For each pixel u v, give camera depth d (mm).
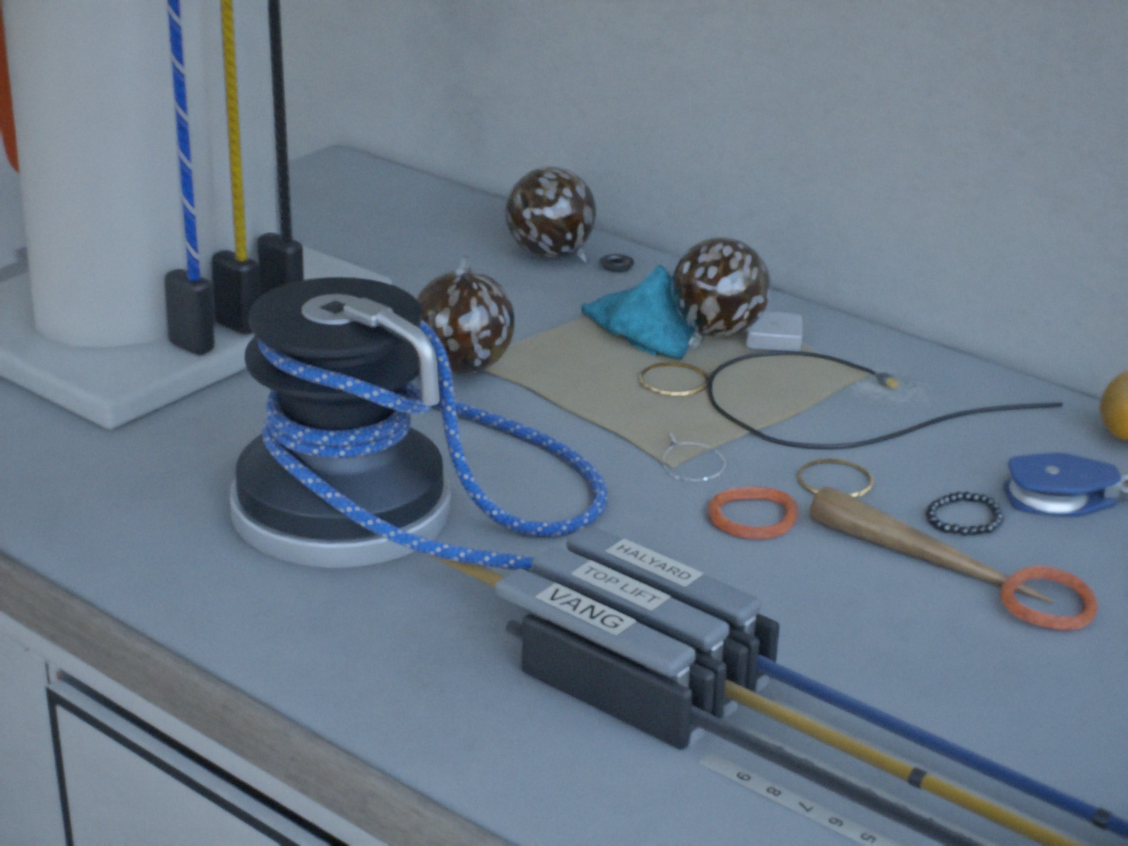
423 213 2249
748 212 2086
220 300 1883
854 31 1922
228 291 1870
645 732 1395
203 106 1803
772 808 1326
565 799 1330
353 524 1568
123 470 1709
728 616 1425
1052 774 1364
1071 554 1626
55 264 1822
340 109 2433
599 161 2194
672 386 1877
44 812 1747
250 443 1655
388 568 1581
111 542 1604
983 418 1839
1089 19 1756
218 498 1672
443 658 1473
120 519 1637
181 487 1686
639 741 1389
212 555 1591
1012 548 1633
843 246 2023
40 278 1842
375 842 1423
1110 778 1361
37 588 1540
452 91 2300
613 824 1308
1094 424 1834
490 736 1390
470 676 1453
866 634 1515
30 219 1822
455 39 2267
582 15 2134
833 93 1964
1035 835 1271
